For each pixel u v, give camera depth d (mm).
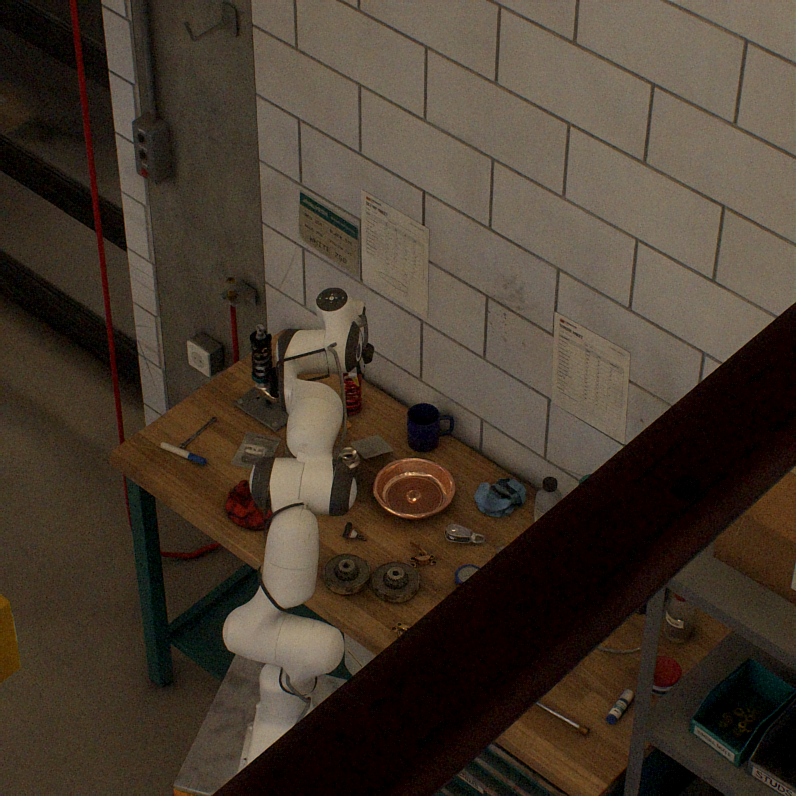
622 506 570
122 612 6338
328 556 5290
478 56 4769
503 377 5324
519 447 5432
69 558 6481
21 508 6619
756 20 4168
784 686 4619
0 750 5993
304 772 510
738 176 4419
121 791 5901
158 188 5963
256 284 5879
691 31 4298
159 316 6327
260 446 5521
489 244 5088
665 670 4993
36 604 6356
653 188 4608
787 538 4156
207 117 5621
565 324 5048
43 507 6623
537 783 4965
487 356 5324
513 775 5002
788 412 601
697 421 592
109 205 6539
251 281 5888
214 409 5638
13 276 7167
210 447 5543
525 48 4652
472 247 5138
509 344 5238
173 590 6398
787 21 4117
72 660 6213
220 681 6165
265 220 5676
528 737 4918
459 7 4728
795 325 621
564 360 5122
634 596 567
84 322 6999
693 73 4354
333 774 512
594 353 5031
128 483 5605
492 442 5500
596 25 4470
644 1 4343
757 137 4334
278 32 5216
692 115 4417
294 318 5827
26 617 6322
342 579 5203
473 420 5507
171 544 6523
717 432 590
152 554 5772
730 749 4549
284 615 4644
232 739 4893
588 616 556
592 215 4790
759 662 4765
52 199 6724
